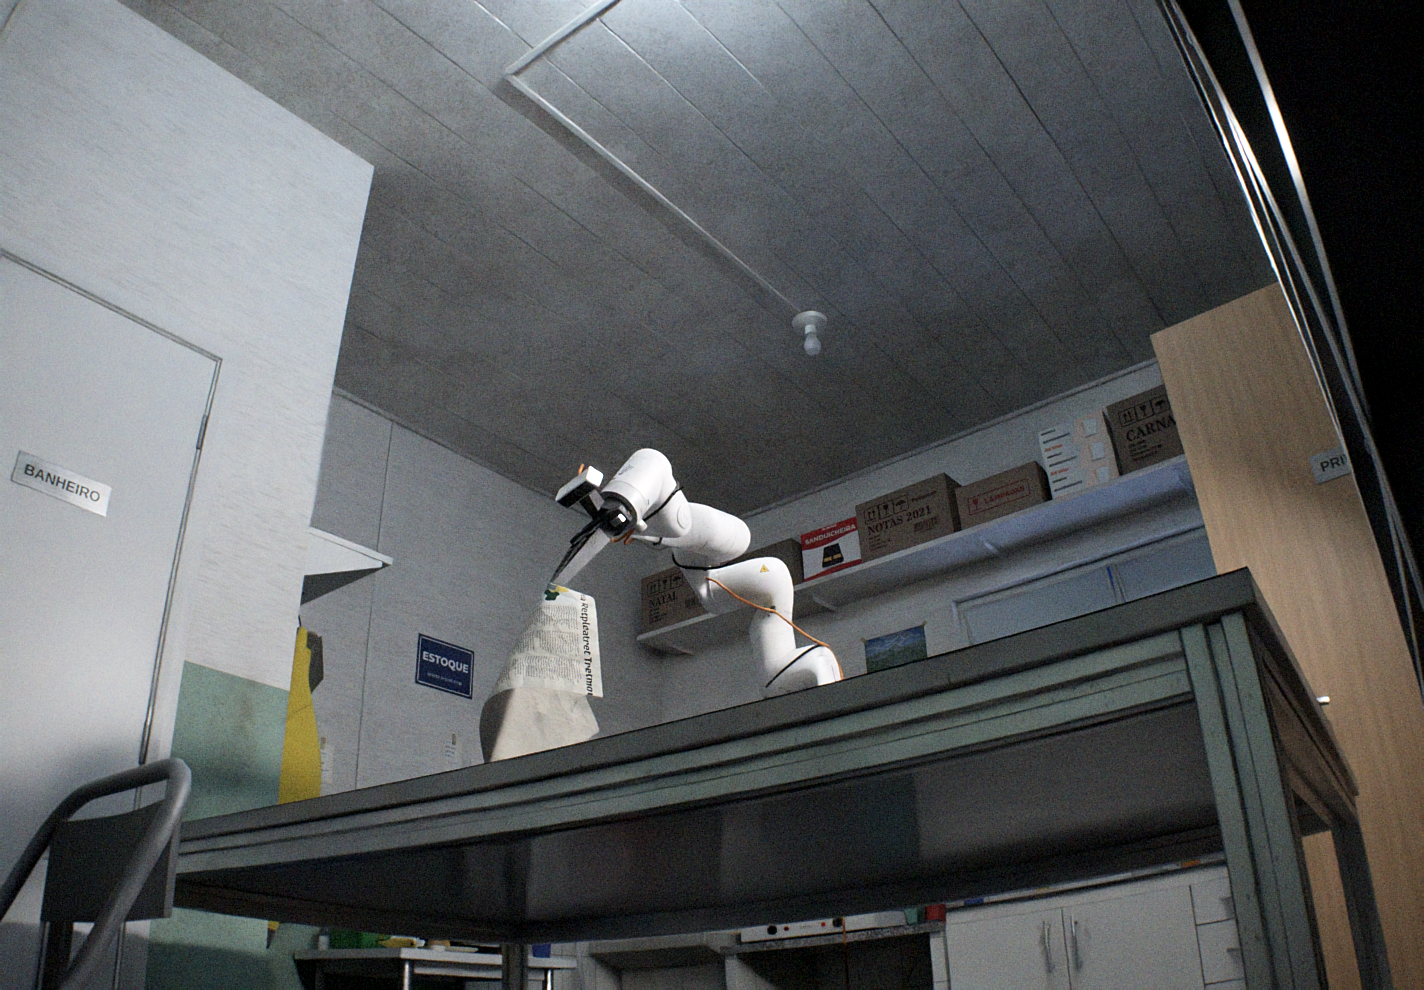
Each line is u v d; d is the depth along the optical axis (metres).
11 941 1.609
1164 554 3.886
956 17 2.687
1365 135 0.352
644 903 1.875
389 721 3.840
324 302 2.772
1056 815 1.245
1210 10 0.679
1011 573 4.260
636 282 3.663
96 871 1.038
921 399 4.400
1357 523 2.051
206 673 2.145
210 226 2.524
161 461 2.214
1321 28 0.309
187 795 0.937
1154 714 0.656
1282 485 2.196
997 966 3.172
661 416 4.447
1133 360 4.180
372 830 1.051
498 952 3.479
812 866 1.503
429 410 4.331
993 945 3.210
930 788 1.030
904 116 3.012
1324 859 1.860
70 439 2.042
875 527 4.425
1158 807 1.270
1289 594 2.105
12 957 1.600
